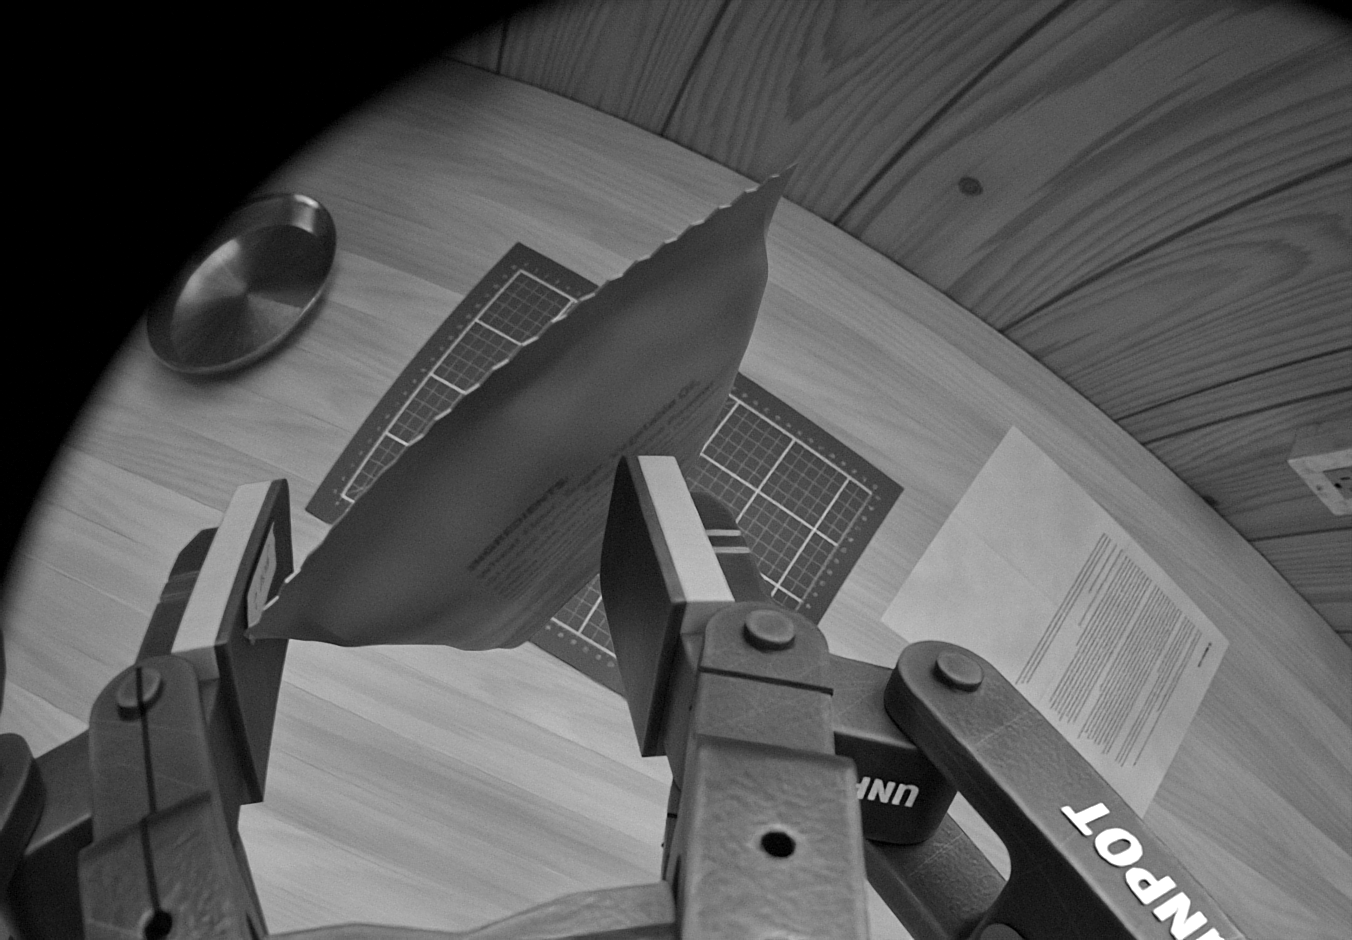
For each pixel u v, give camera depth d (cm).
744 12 30.7
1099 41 28.1
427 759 48.9
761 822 5.9
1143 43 27.2
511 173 40.8
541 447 8.6
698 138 44.9
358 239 36.9
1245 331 49.1
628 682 10.0
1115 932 7.4
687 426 11.2
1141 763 75.2
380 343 40.6
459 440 7.5
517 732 51.5
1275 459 62.6
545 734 52.4
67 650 33.5
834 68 35.5
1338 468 54.2
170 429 34.1
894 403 58.8
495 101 37.6
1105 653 71.4
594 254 45.9
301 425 39.5
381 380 41.5
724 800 5.9
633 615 9.5
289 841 45.1
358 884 47.9
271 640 7.6
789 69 36.1
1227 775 80.6
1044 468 65.6
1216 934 7.6
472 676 49.4
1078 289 52.4
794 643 8.1
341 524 6.6
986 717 8.4
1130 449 69.3
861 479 58.7
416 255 39.7
